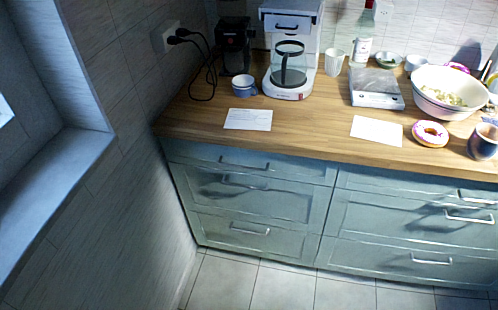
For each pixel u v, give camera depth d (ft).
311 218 3.534
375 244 3.628
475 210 2.821
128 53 2.535
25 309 1.669
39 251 1.799
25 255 1.619
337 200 3.187
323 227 3.729
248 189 3.437
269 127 2.900
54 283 1.942
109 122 2.414
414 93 2.937
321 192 3.154
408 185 2.809
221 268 4.792
